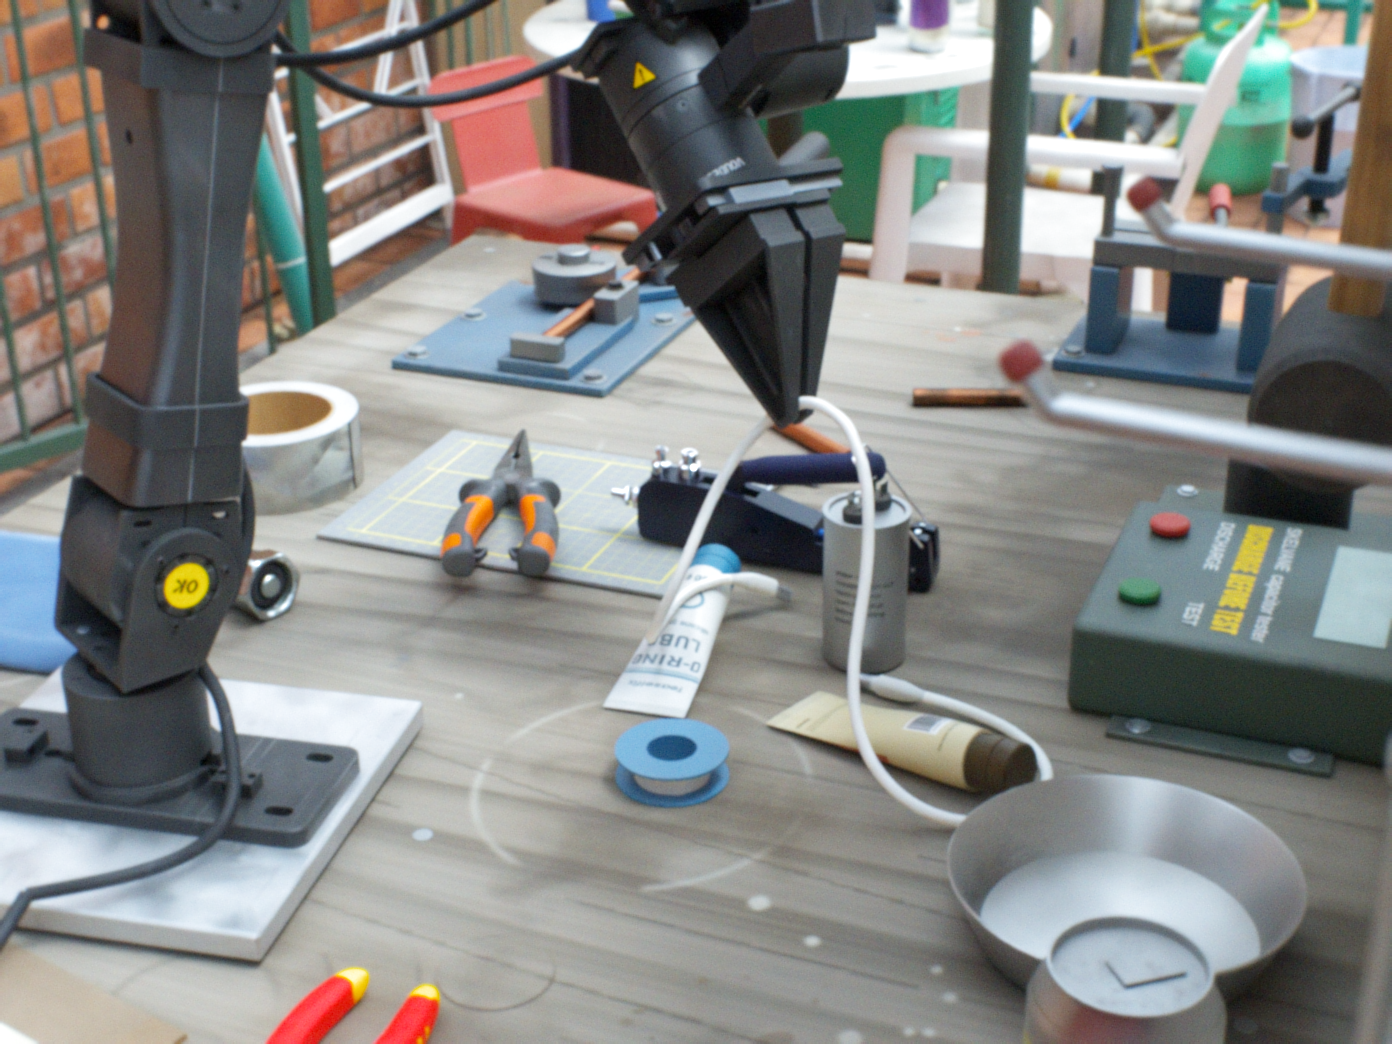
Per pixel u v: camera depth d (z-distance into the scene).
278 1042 0.800
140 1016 0.836
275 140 4.180
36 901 0.885
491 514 1.244
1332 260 0.435
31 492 3.535
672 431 1.399
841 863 0.932
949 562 1.210
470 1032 0.828
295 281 4.011
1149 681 1.025
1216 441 0.346
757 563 1.212
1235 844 0.901
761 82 0.984
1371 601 1.043
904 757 0.987
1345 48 4.868
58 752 0.982
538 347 1.470
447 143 4.928
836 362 1.514
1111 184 1.453
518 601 1.173
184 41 0.819
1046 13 5.330
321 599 1.179
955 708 1.044
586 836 0.955
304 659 1.114
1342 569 1.077
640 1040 0.822
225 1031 0.831
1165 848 0.922
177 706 0.929
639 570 1.198
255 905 0.880
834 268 0.998
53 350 3.802
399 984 0.857
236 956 0.868
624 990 0.851
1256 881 0.887
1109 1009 0.655
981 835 0.906
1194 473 1.321
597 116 4.852
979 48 3.259
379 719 1.021
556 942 0.882
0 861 0.913
